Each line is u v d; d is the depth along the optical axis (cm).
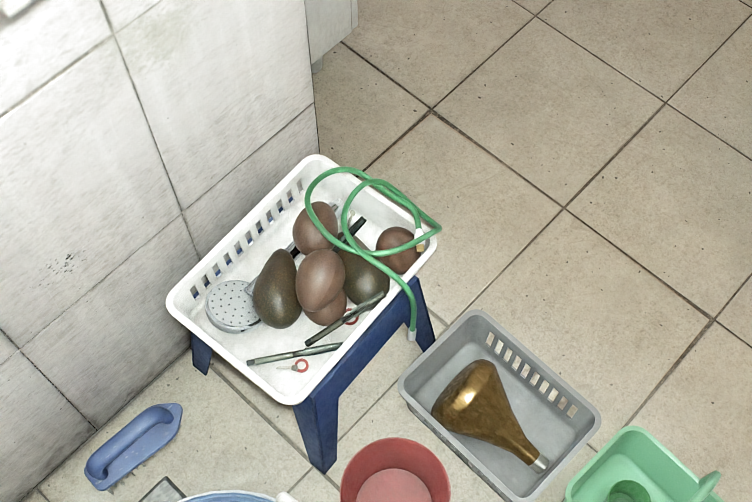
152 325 127.4
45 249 97.4
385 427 135.9
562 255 149.2
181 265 122.8
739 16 172.7
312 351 114.5
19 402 113.2
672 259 148.8
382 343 122.9
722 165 157.2
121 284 114.0
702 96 164.1
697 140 159.6
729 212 152.9
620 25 171.7
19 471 124.8
